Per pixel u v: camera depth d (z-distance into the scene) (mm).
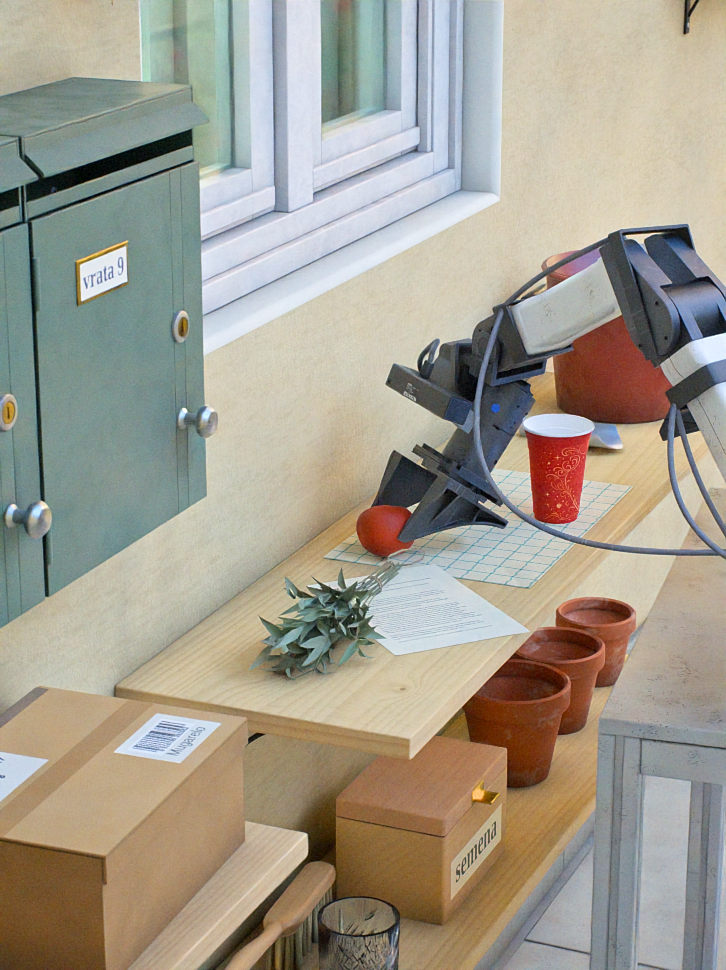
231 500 2357
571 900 3512
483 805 2622
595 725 3054
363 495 2682
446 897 2543
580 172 3278
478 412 2357
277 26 2488
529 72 3027
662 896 3524
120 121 1817
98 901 1703
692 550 2240
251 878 1894
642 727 2141
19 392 1718
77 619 2091
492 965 3320
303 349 2475
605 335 2924
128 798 1777
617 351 2929
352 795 2561
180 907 1839
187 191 1925
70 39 1955
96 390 1825
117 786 1797
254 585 2420
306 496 2531
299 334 2461
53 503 1785
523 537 2558
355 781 2595
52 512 1785
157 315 1903
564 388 2996
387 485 2518
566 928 3431
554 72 3120
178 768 1828
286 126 2518
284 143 2525
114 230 1820
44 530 1717
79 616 2094
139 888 1759
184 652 2246
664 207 3698
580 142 3261
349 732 2081
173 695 2148
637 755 2151
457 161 2961
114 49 2025
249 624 2316
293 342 2449
